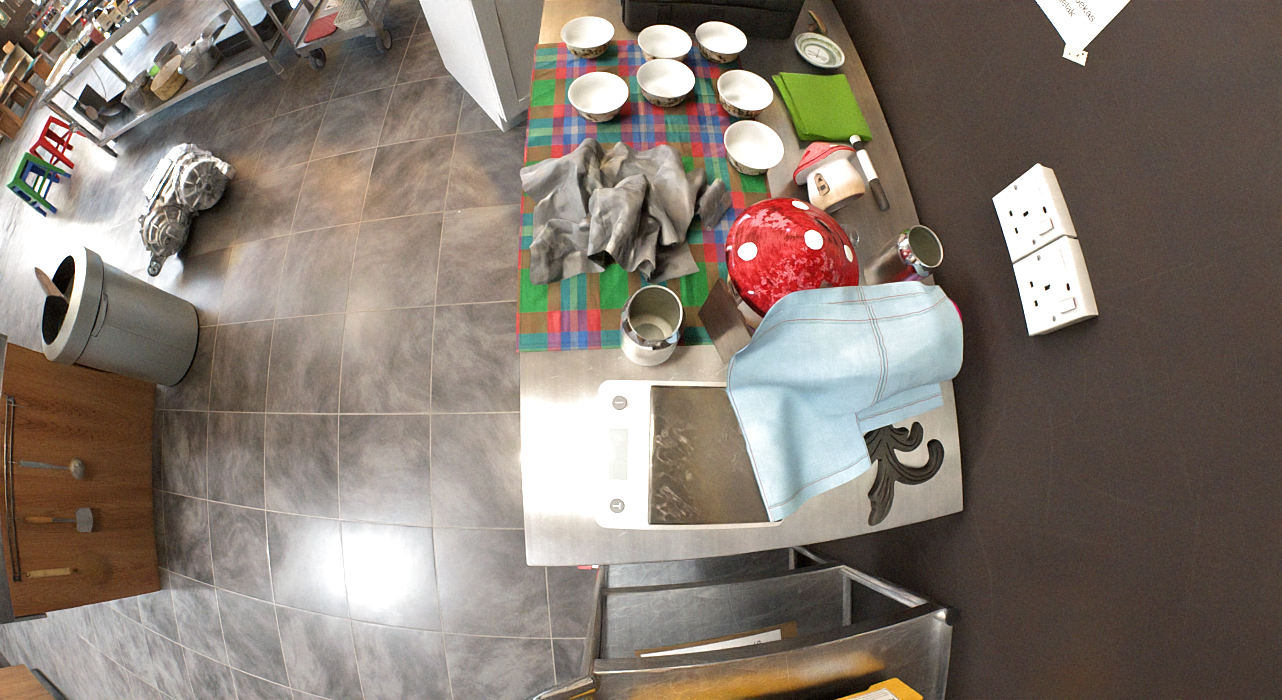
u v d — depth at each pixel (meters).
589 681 0.416
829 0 0.733
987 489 0.488
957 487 0.530
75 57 0.758
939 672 0.451
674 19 0.644
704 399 0.508
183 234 1.289
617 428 0.513
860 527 0.515
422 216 1.440
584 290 0.563
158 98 1.358
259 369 1.294
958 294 0.554
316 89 1.571
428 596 1.179
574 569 1.225
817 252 0.426
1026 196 0.372
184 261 1.367
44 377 0.642
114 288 0.852
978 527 0.497
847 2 0.697
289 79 1.590
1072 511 0.336
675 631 0.744
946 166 0.541
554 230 0.537
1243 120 0.098
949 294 0.574
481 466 1.276
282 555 1.162
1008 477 0.450
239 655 1.047
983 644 0.437
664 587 0.760
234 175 1.463
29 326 1.211
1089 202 0.306
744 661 0.443
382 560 1.193
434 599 1.178
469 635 1.160
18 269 1.283
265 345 1.314
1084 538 0.311
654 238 0.524
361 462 1.255
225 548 1.141
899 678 0.455
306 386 1.294
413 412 1.299
